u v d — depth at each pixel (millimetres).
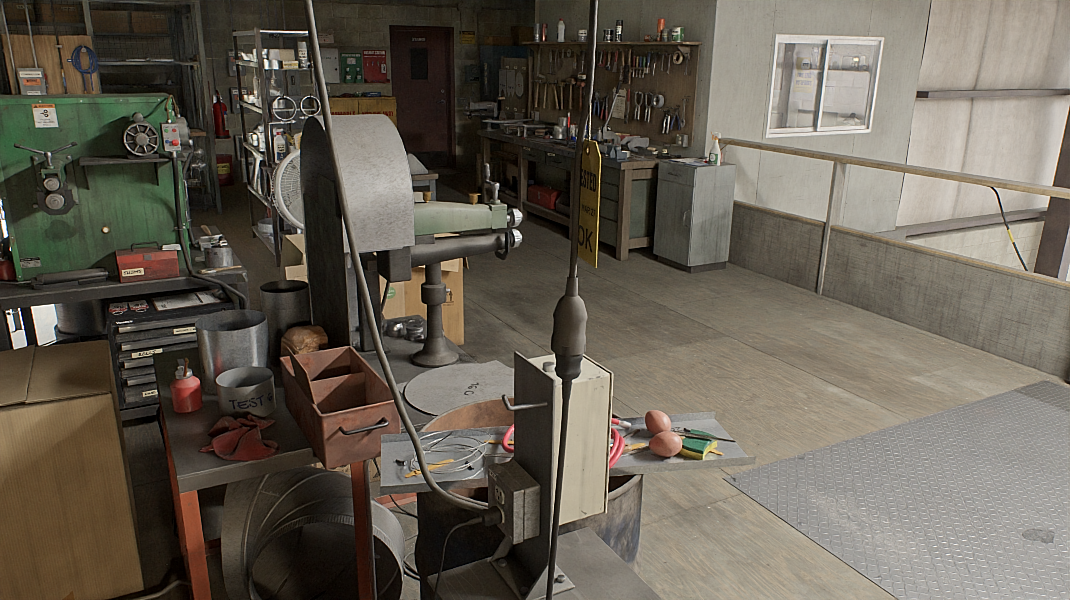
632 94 7715
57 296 3479
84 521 2560
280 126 10761
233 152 10705
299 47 6110
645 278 6527
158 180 3655
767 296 6097
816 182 7709
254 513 2475
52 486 2484
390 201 2281
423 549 1876
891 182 8233
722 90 6849
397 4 11161
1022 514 3242
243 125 7360
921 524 3163
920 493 3386
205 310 3808
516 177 9102
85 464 2512
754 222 6684
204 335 2302
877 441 3834
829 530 3113
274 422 2187
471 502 1677
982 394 4394
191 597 2628
